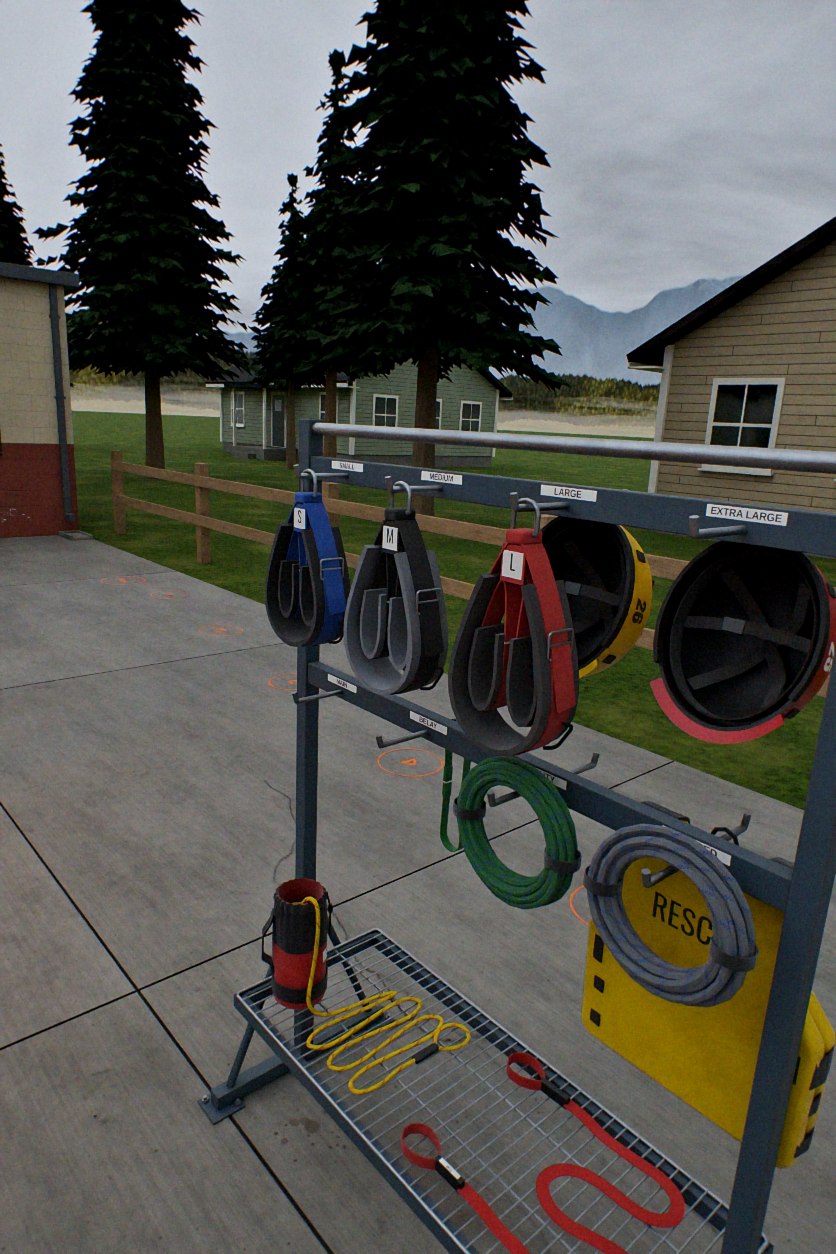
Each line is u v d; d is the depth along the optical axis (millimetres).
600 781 4076
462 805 1420
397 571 1465
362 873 3147
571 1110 1662
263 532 8158
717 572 1170
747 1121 1157
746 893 1115
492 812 3694
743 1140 1167
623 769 4234
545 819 1272
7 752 4080
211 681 5304
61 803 3584
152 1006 2392
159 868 3114
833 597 1054
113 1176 1858
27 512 10644
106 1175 1859
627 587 1223
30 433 10452
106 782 3806
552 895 1289
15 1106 2030
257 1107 2061
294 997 1901
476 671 1306
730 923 1057
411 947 2718
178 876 3066
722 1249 1221
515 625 1259
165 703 4867
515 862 3279
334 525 7374
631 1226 1799
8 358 10091
